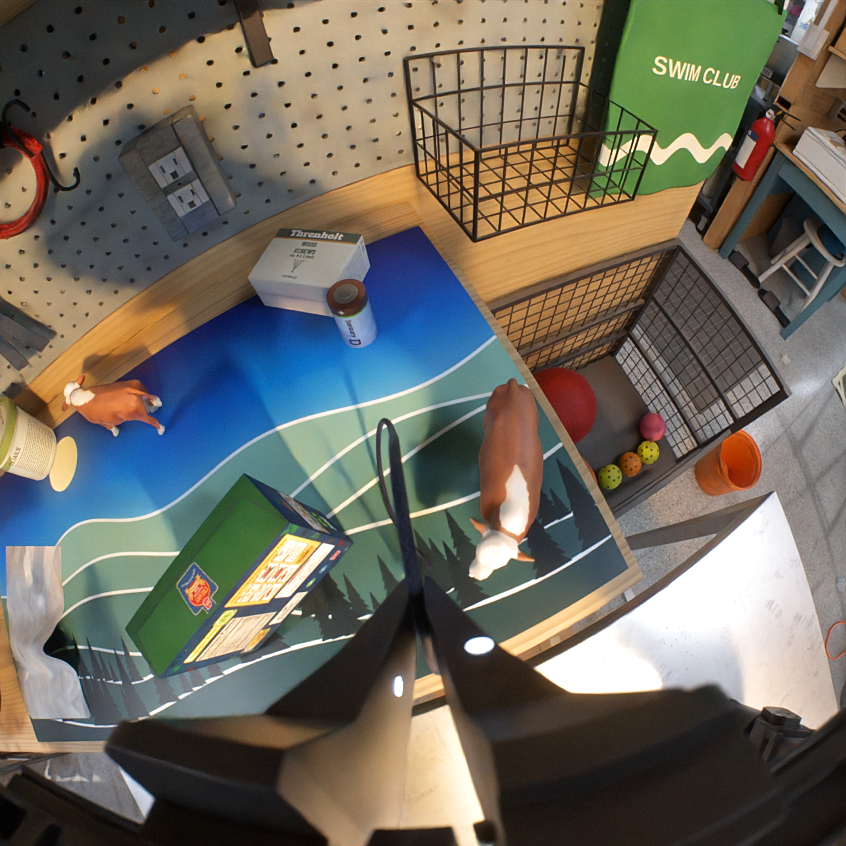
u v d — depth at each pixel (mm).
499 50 275
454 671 59
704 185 1438
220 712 245
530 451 247
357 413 336
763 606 302
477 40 259
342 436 329
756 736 176
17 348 282
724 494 1130
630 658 307
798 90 586
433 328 361
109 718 230
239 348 369
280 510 183
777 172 929
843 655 782
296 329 371
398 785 58
